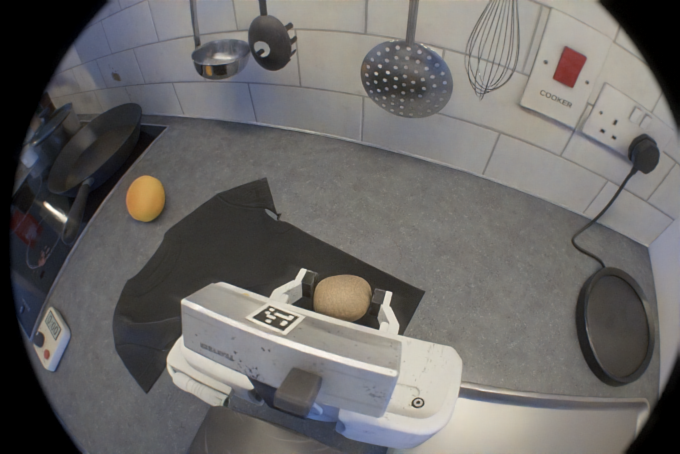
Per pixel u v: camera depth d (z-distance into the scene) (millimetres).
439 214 405
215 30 357
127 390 262
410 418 152
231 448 110
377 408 101
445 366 189
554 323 318
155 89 497
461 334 316
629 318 295
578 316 312
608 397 253
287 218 398
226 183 434
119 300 322
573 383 273
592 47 205
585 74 237
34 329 273
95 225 393
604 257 369
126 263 356
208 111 519
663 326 286
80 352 276
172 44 390
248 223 390
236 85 449
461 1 243
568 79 253
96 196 422
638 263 362
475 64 305
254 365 107
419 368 188
